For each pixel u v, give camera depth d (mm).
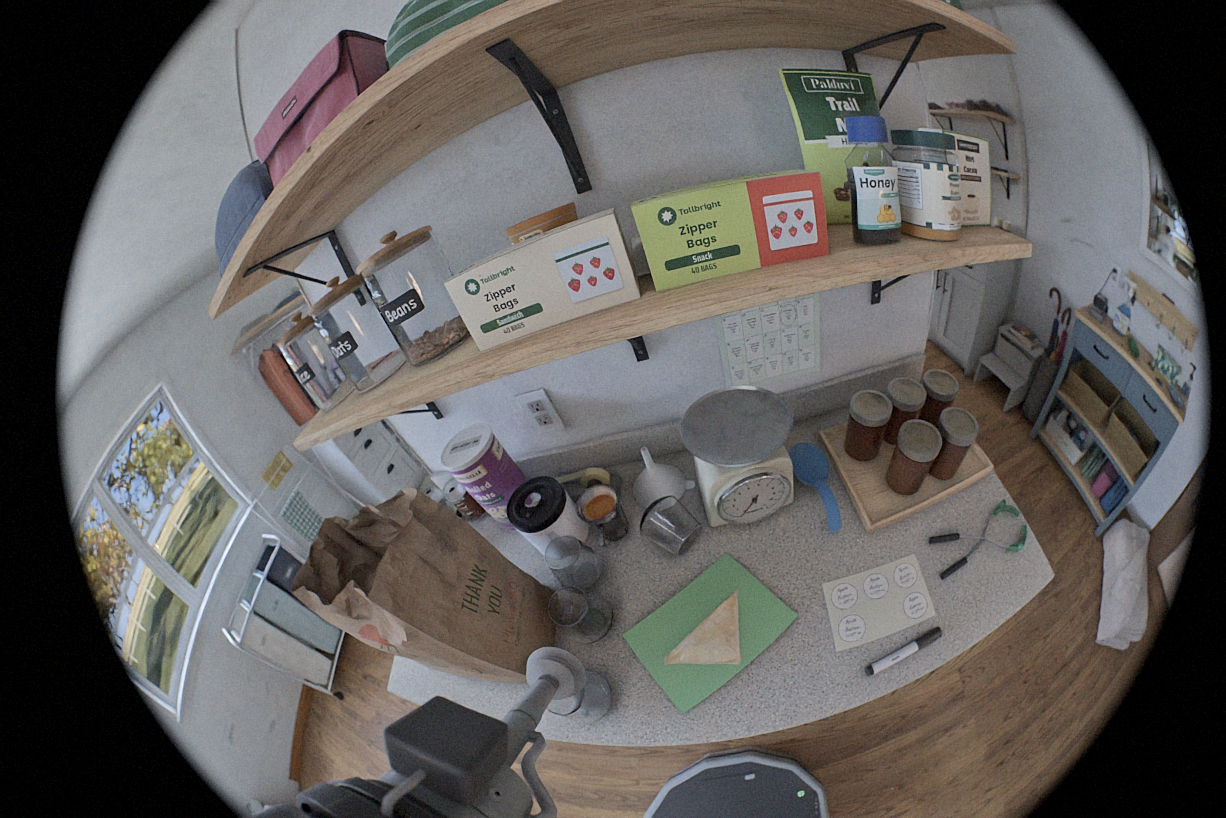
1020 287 1064
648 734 315
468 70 192
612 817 523
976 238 252
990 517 346
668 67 331
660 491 646
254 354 1372
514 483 661
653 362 643
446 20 153
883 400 511
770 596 436
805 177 252
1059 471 750
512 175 428
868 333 602
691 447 508
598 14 164
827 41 238
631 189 453
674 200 277
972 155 218
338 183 264
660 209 282
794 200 267
